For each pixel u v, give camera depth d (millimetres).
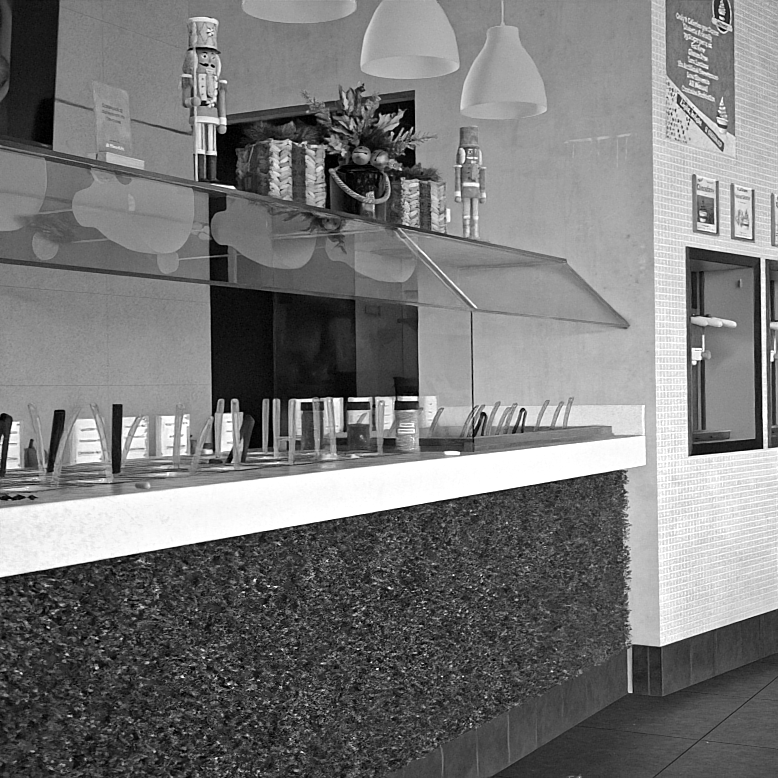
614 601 4463
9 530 2004
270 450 3815
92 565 2263
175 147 5396
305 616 2853
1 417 2835
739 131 5086
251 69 5332
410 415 3547
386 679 3124
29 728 2131
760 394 5183
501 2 4448
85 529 2147
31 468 3065
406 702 3242
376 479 2964
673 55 4672
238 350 7058
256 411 7195
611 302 4633
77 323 4885
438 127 4943
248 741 2675
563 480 4141
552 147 4732
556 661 4012
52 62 4654
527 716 3853
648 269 4570
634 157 4591
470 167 4226
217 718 2564
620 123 4614
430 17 3776
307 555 2822
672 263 4661
